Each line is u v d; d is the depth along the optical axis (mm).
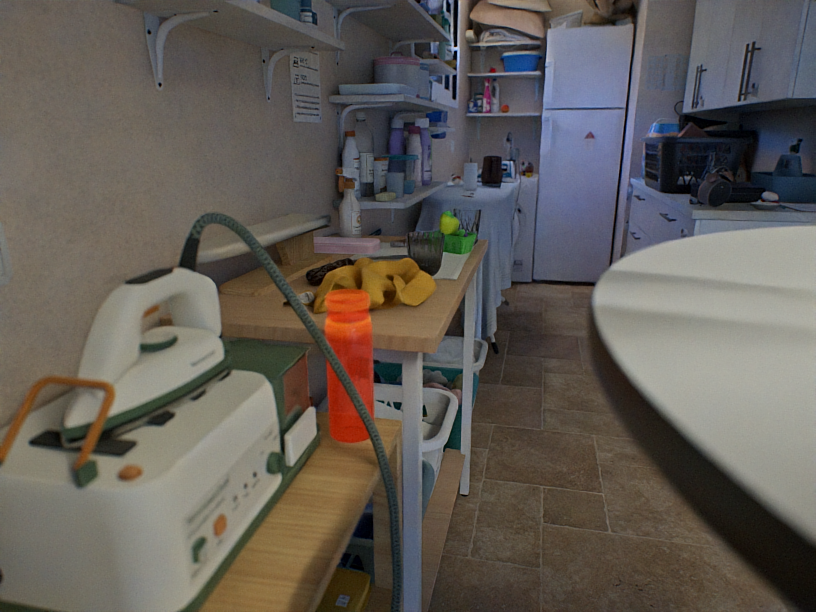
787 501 199
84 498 486
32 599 531
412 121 2916
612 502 1939
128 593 503
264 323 979
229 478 594
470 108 4818
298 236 1372
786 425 250
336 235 1824
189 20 952
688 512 1887
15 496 501
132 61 932
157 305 639
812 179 2517
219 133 1195
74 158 830
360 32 2036
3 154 720
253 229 1217
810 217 2250
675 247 639
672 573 1626
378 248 1572
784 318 394
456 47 4145
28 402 534
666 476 261
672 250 623
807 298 442
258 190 1375
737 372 306
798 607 188
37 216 775
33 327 779
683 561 1671
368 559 1191
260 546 655
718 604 1519
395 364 2347
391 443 878
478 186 3348
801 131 2839
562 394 2742
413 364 954
